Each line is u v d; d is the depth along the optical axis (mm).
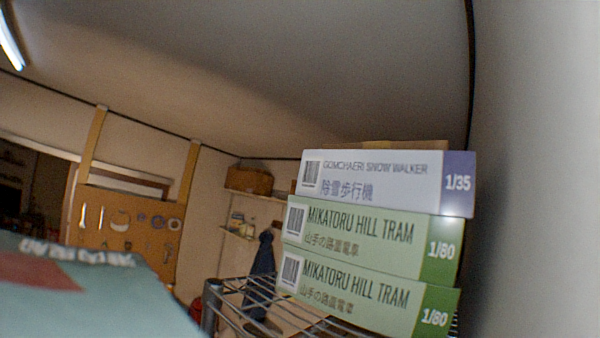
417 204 242
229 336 1770
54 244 123
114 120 1526
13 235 91
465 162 215
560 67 54
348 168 314
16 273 61
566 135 58
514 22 103
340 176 319
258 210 2165
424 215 229
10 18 303
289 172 2029
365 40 469
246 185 1993
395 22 389
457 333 203
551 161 77
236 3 423
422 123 810
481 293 207
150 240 1666
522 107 126
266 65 664
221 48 604
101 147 1456
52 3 336
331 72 635
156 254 1699
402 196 256
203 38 563
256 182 1949
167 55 666
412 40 423
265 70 694
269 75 721
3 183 1979
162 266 1734
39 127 1042
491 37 192
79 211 1226
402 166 265
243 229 2099
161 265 1728
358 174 302
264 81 768
